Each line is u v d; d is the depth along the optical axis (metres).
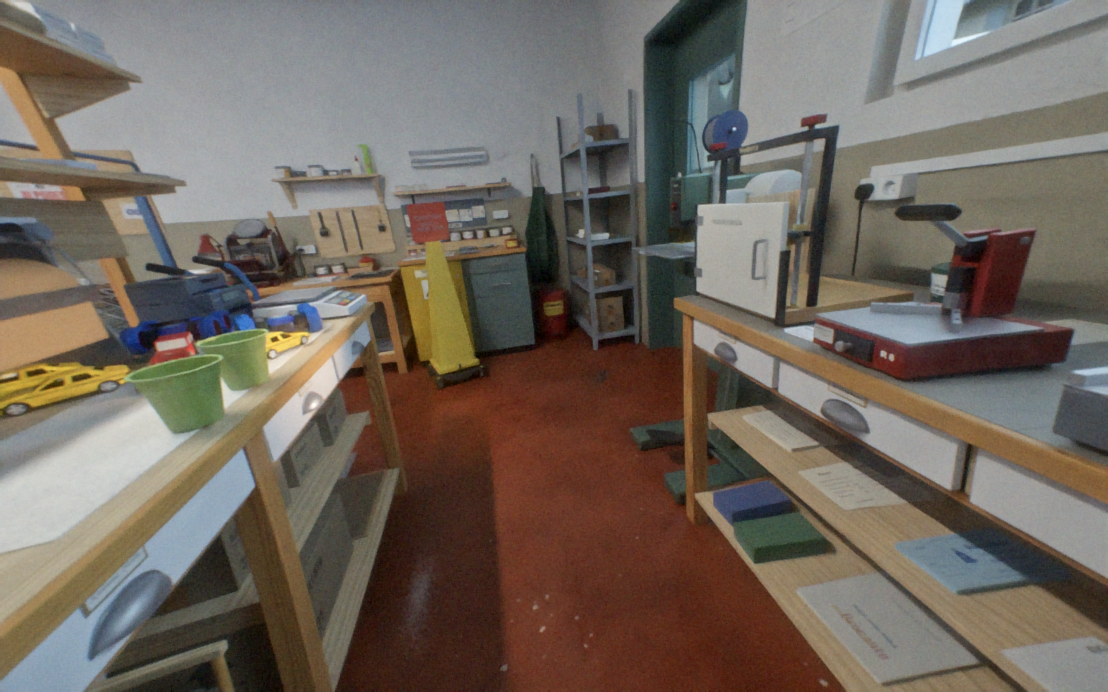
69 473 0.719
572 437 2.329
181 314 1.505
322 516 1.372
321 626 1.248
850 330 0.837
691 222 1.690
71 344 1.124
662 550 1.569
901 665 1.061
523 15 3.547
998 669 1.072
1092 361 0.788
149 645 1.001
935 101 1.274
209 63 3.309
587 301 4.153
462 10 3.468
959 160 1.222
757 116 1.930
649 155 3.054
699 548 1.565
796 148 1.739
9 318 1.006
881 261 1.462
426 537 1.748
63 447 0.808
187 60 3.289
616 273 4.093
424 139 3.651
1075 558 0.604
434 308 3.052
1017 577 0.890
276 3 3.281
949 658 1.076
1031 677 0.753
